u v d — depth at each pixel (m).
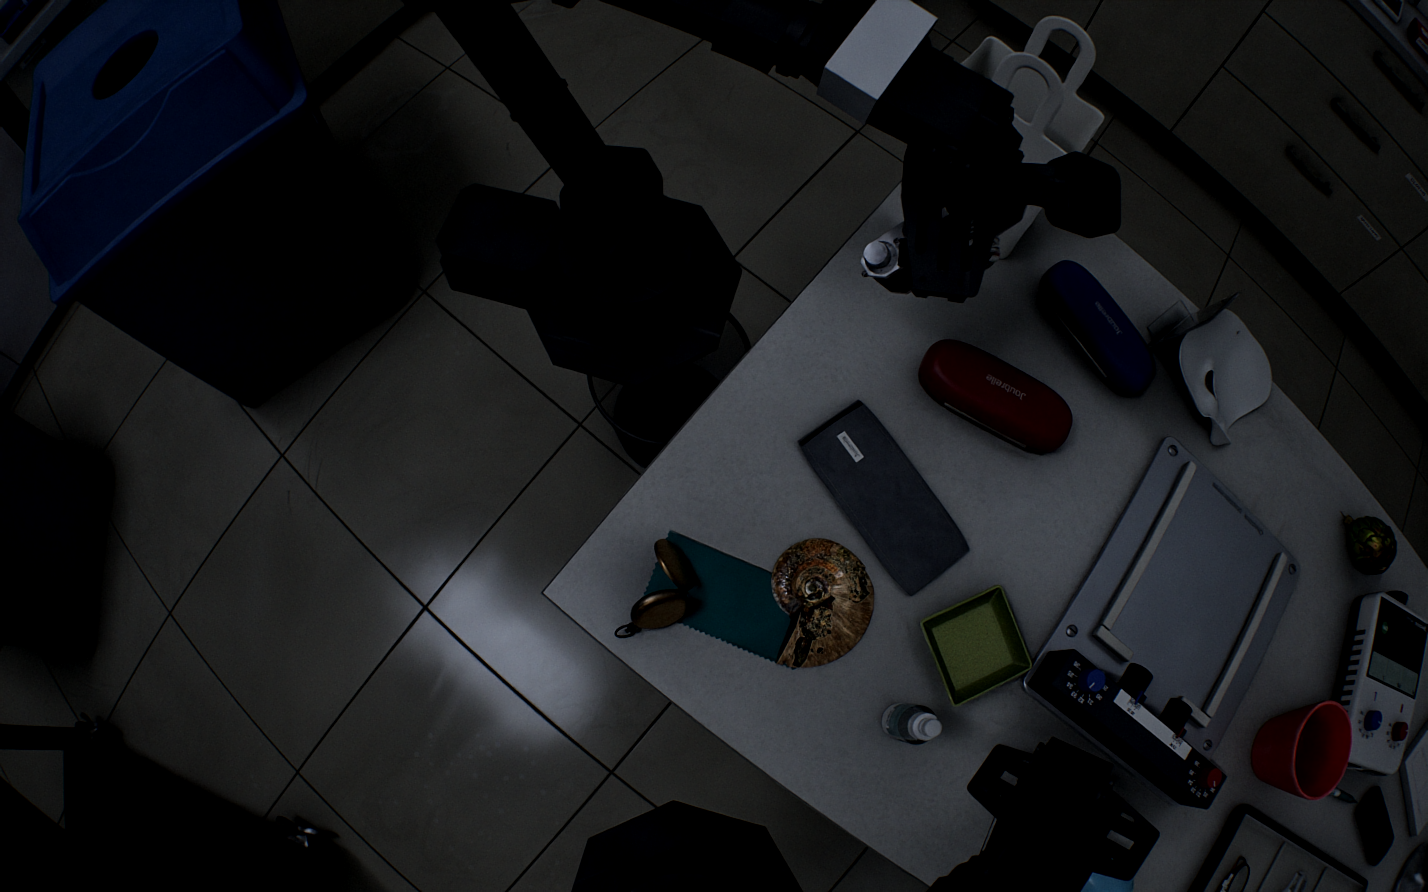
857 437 0.744
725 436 0.746
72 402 1.438
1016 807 0.377
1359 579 0.752
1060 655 0.664
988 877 0.335
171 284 0.995
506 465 1.485
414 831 1.285
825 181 1.695
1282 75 1.309
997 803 0.511
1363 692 0.658
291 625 1.367
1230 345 0.774
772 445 0.746
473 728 1.350
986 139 0.374
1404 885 0.625
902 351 0.780
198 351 1.182
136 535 1.376
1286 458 0.785
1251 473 0.776
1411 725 0.703
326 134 1.296
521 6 1.800
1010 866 0.341
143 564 1.362
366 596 1.397
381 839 1.272
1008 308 0.802
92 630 1.282
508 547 1.444
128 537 1.373
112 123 0.705
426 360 1.528
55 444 1.152
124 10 0.783
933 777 0.674
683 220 0.710
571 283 0.687
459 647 1.388
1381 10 0.978
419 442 1.484
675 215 0.711
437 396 1.510
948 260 0.517
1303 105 1.323
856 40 0.365
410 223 1.608
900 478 0.738
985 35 1.872
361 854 1.258
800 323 0.780
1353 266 1.535
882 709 0.689
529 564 1.439
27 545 1.048
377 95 1.702
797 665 0.692
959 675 0.695
